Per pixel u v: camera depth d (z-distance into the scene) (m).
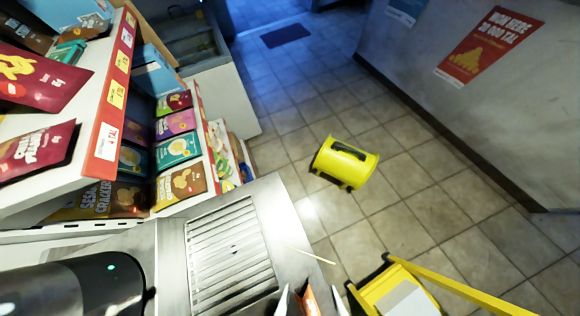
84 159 0.210
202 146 0.576
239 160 1.153
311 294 0.300
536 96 0.847
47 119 0.264
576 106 0.754
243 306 0.297
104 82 0.293
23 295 0.152
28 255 0.281
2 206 0.193
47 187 0.200
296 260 0.336
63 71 0.284
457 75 1.112
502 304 0.425
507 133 1.001
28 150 0.200
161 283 0.266
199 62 0.767
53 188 0.200
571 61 0.723
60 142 0.216
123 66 0.357
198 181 0.476
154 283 0.258
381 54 1.600
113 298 0.204
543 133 0.873
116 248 0.289
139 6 1.039
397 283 0.779
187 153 0.524
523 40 0.816
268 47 2.272
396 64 1.496
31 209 0.229
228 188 0.715
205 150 0.567
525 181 1.011
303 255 0.339
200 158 0.553
